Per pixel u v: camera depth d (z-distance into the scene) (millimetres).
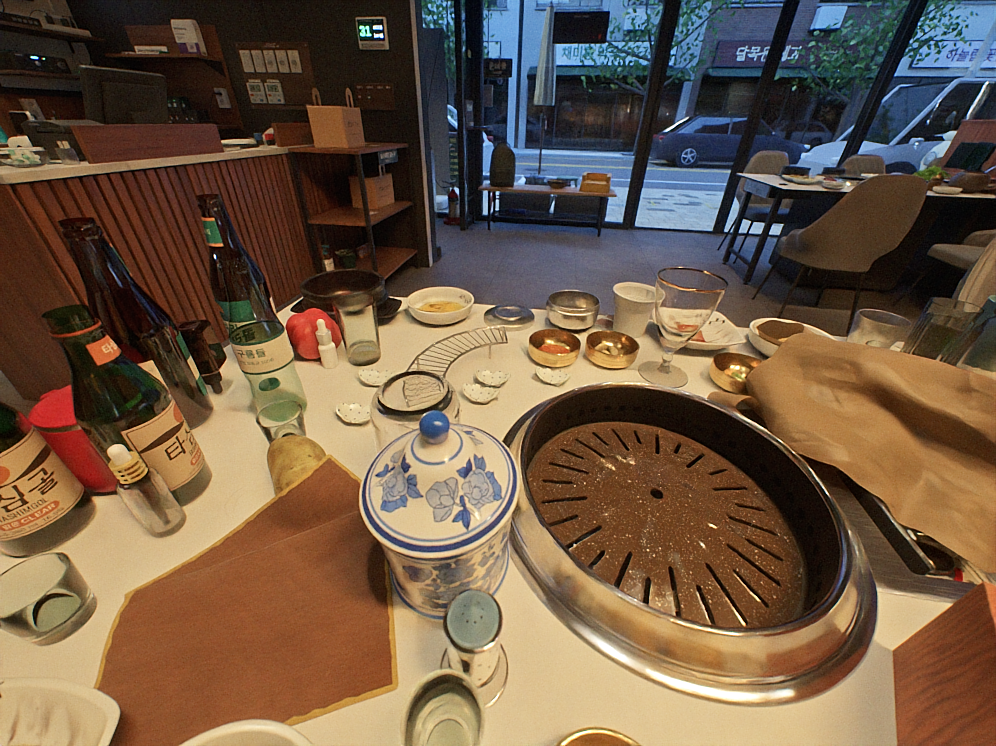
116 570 340
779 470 450
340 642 294
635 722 261
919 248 3035
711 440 529
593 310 707
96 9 2644
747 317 2527
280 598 322
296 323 604
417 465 257
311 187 2458
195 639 292
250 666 282
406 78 2553
